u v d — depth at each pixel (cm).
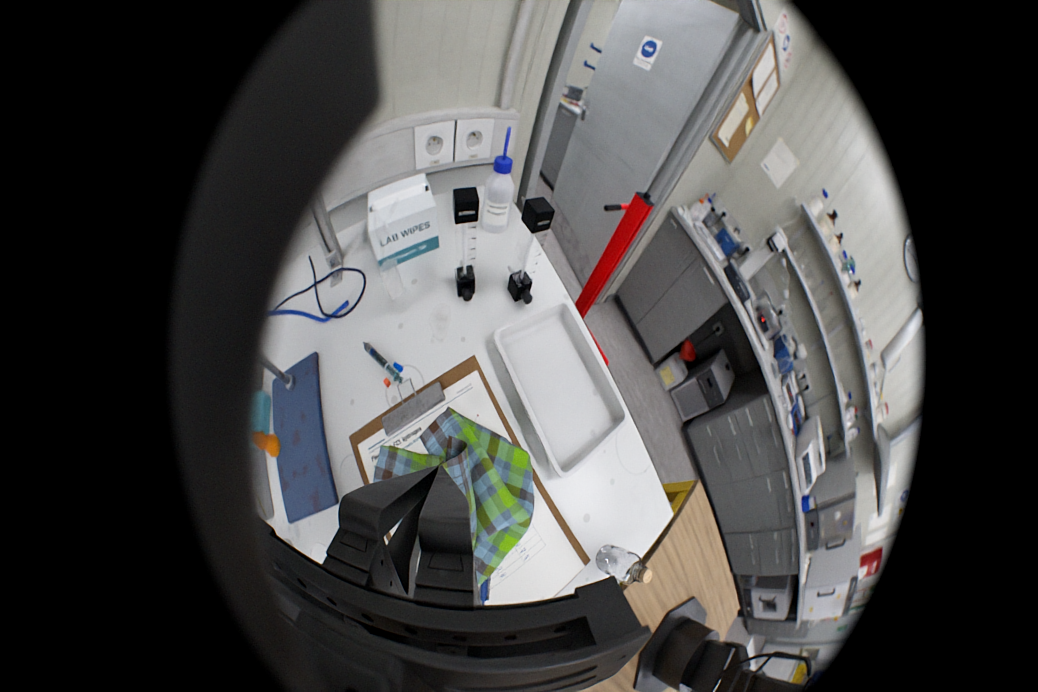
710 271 101.9
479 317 35.2
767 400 83.6
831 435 55.8
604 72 86.5
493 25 18.1
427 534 5.5
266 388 16.7
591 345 35.9
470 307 35.4
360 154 22.7
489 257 40.5
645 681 15.8
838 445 52.5
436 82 23.6
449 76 23.9
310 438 18.2
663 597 24.8
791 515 62.7
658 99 68.9
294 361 21.1
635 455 34.3
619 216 123.8
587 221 151.9
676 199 103.6
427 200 30.8
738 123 55.6
